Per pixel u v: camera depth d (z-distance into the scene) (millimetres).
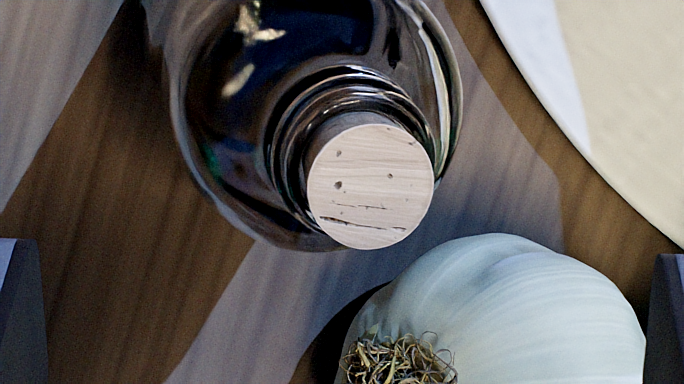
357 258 342
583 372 300
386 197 233
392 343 315
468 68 336
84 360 339
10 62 322
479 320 308
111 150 329
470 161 341
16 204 329
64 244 332
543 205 346
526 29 330
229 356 343
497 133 341
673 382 199
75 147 328
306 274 341
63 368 338
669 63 339
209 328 341
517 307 306
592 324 305
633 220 350
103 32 323
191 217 335
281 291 341
